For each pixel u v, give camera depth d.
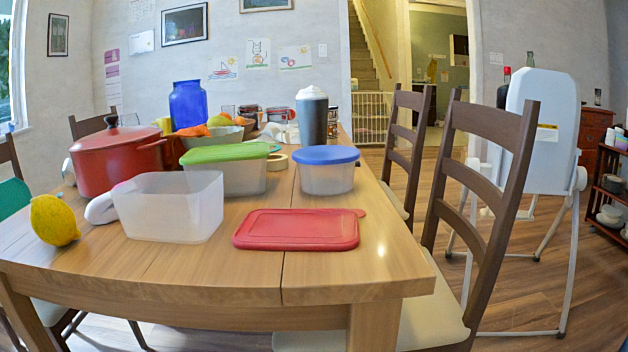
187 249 0.410
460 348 0.620
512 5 2.522
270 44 2.643
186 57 2.643
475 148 2.935
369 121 4.770
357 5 6.897
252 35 2.615
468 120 0.764
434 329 0.604
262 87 2.751
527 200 2.410
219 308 0.399
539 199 2.405
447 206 0.841
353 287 0.335
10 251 0.353
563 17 2.523
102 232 0.451
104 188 0.570
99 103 2.714
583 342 0.875
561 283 1.296
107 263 0.362
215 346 1.145
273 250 0.407
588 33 2.557
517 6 2.522
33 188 1.822
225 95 2.759
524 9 2.528
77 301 0.402
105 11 2.440
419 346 0.587
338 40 2.649
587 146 2.473
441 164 0.875
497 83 2.764
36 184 1.863
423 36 6.236
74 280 0.332
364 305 0.375
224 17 2.555
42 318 0.565
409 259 0.371
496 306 1.257
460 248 1.803
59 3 1.867
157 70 2.662
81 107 2.497
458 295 1.385
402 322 0.631
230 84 2.733
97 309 0.405
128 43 2.553
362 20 6.469
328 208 0.507
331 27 2.614
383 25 4.699
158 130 0.676
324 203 0.557
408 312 0.660
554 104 0.901
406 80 4.171
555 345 0.924
